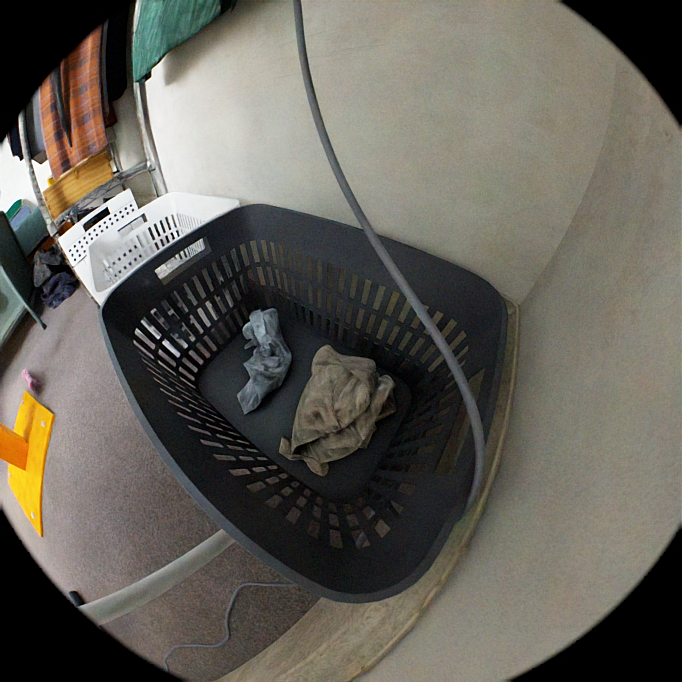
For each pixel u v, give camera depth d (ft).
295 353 1.480
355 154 0.816
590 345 0.303
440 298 0.929
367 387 0.992
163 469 0.903
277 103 0.750
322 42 0.434
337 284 1.213
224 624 0.335
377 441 1.140
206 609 0.380
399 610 0.248
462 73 0.367
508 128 0.435
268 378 1.245
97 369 1.224
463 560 0.289
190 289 1.091
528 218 0.609
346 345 1.489
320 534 0.471
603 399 0.212
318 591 0.218
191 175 1.494
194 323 1.372
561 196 0.471
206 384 1.287
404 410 1.258
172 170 1.590
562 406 0.328
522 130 0.410
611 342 0.235
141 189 2.416
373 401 1.018
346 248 1.042
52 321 1.490
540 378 0.472
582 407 0.262
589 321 0.328
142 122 1.076
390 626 0.209
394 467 1.058
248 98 0.768
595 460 0.167
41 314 1.553
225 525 0.285
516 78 0.278
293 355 1.469
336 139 0.798
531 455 0.347
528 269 0.731
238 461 0.665
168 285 0.960
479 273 0.890
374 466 1.052
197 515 0.781
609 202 0.264
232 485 0.456
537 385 0.472
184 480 0.326
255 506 0.427
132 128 1.380
